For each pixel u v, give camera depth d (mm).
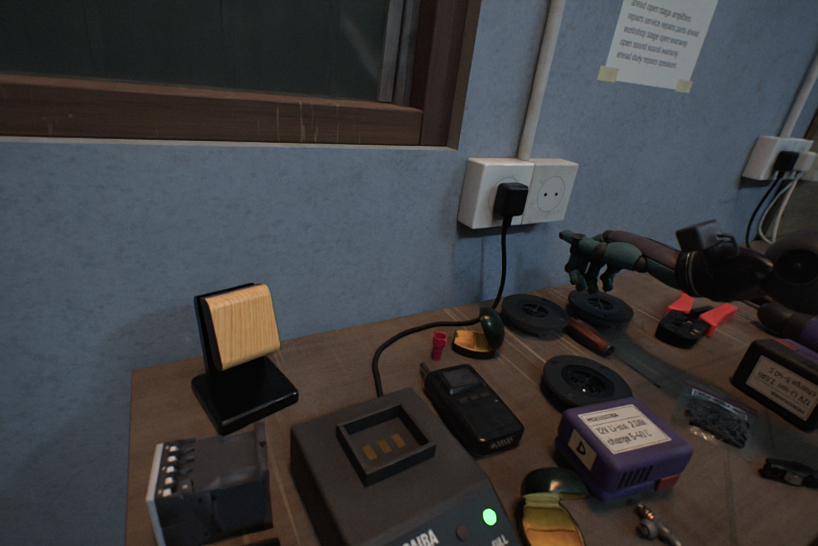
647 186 775
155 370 445
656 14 607
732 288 400
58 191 361
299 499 331
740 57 749
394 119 507
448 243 599
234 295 378
